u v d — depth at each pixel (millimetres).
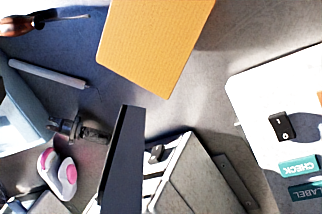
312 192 343
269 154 356
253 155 413
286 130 331
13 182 688
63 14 401
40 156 535
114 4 292
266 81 329
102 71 429
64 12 399
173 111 424
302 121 326
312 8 297
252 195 457
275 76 323
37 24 398
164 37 294
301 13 304
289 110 329
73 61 437
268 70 327
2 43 467
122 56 321
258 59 346
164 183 363
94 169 552
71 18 382
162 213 344
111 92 443
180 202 369
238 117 359
